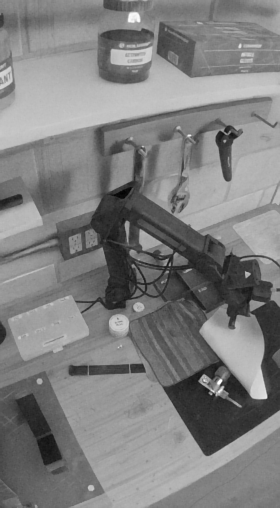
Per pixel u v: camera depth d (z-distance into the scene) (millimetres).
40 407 873
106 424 876
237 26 616
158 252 1198
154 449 842
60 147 782
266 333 1064
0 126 450
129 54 494
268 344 1041
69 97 505
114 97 510
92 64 587
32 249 949
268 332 1066
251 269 808
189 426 881
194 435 866
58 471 746
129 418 890
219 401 927
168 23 579
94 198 953
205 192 1173
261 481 1548
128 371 959
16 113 472
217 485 1540
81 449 820
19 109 479
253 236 1310
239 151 1099
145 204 775
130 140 828
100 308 1090
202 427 880
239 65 593
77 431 859
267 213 1393
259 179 1274
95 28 607
